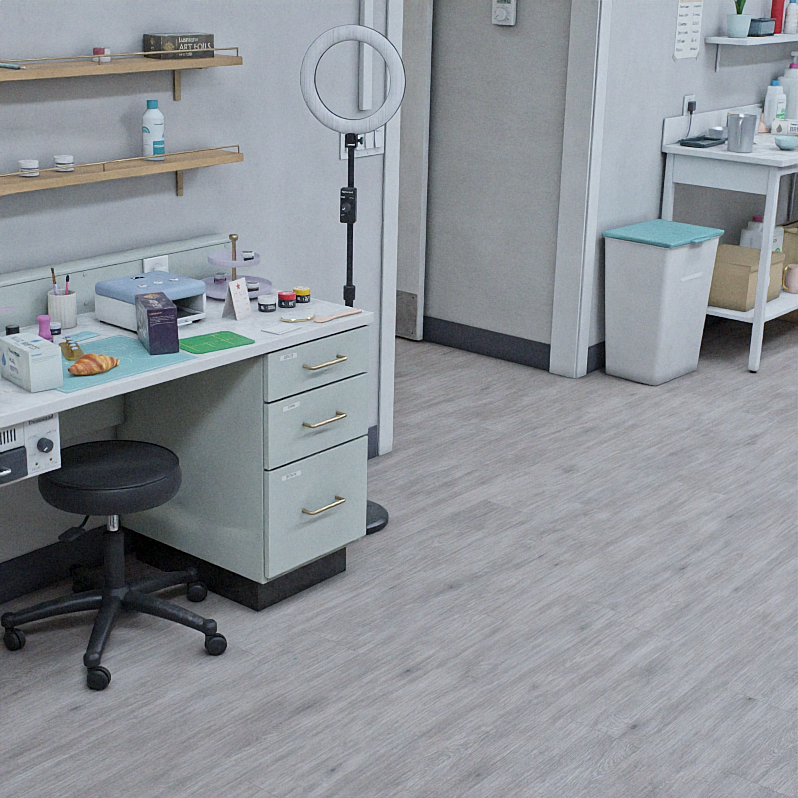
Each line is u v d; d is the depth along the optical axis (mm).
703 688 3414
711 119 6209
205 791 2955
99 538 3965
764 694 3394
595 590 3913
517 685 3405
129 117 3730
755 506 4528
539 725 3234
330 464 3745
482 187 5901
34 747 3098
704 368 5985
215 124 3971
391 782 3002
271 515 3605
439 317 6210
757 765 3100
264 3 4015
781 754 3145
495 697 3348
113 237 3776
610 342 5807
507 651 3566
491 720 3250
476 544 4190
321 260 4441
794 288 6320
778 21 6343
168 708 3265
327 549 3815
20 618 3493
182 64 3656
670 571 4044
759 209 6811
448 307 6164
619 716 3281
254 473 3591
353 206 3993
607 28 5404
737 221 6655
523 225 5811
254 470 3589
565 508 4472
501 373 5844
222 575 3799
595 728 3228
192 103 3889
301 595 3839
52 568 3856
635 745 3164
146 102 3695
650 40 5689
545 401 5504
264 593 3741
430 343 6250
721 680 3453
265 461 3560
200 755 3083
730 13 6157
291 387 3558
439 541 4204
